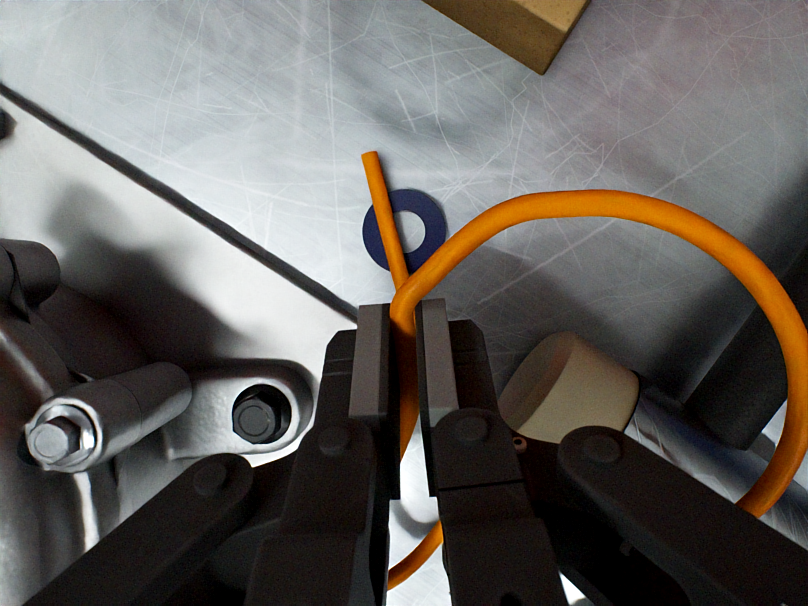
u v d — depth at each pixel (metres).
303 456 0.092
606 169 0.177
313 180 0.184
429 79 0.179
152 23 0.184
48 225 0.183
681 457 0.145
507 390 0.173
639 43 0.174
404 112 0.181
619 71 0.175
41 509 0.122
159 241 0.181
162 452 0.171
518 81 0.177
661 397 0.153
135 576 0.078
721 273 0.177
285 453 0.183
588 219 0.179
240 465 0.092
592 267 0.180
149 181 0.188
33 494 0.121
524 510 0.080
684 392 0.180
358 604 0.072
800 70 0.171
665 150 0.176
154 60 0.185
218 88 0.184
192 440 0.172
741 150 0.174
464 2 0.160
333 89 0.182
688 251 0.177
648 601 0.088
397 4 0.178
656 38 0.174
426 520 0.189
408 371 0.130
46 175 0.182
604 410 0.146
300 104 0.183
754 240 0.176
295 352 0.180
